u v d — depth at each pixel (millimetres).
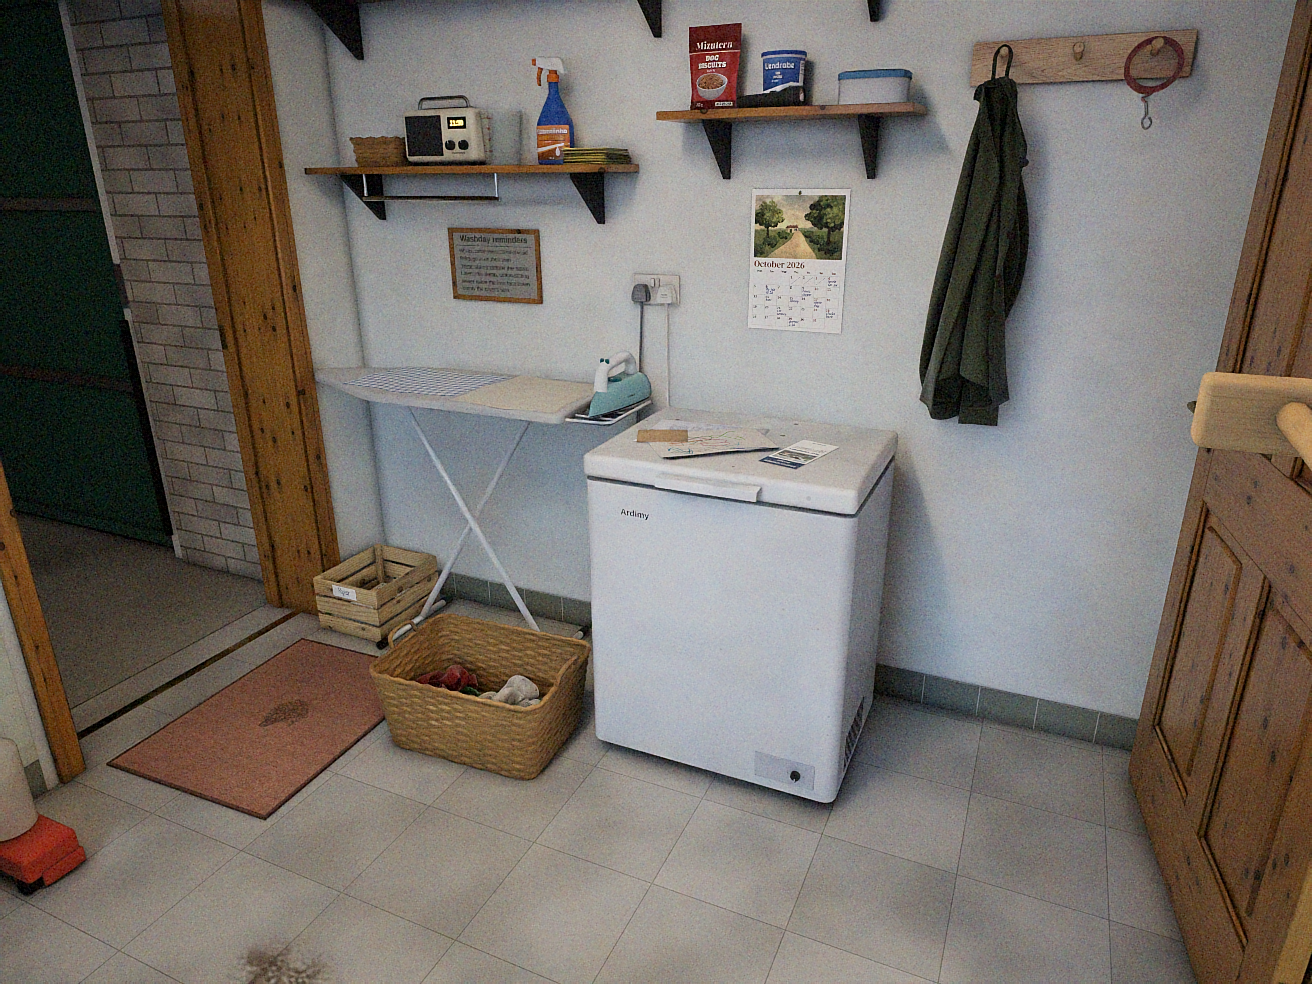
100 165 3027
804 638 1988
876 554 2178
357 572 3157
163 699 2626
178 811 2164
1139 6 1847
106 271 3306
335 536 3030
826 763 2072
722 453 2075
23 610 2107
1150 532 2165
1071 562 2268
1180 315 1992
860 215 2216
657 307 2531
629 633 2196
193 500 3397
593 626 2244
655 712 2242
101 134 2978
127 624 3059
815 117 2101
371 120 2740
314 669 2763
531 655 2531
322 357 2888
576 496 2866
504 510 3013
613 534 2121
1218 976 1580
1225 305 1950
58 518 3929
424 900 1893
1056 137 1984
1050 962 1733
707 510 1989
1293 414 315
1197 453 1960
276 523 3044
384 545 3217
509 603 3131
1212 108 1850
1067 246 2044
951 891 1905
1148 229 1966
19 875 1894
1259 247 1718
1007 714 2467
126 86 2860
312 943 1790
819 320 2341
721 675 2118
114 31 2807
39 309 3551
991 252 1964
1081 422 2151
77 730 2483
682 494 2004
